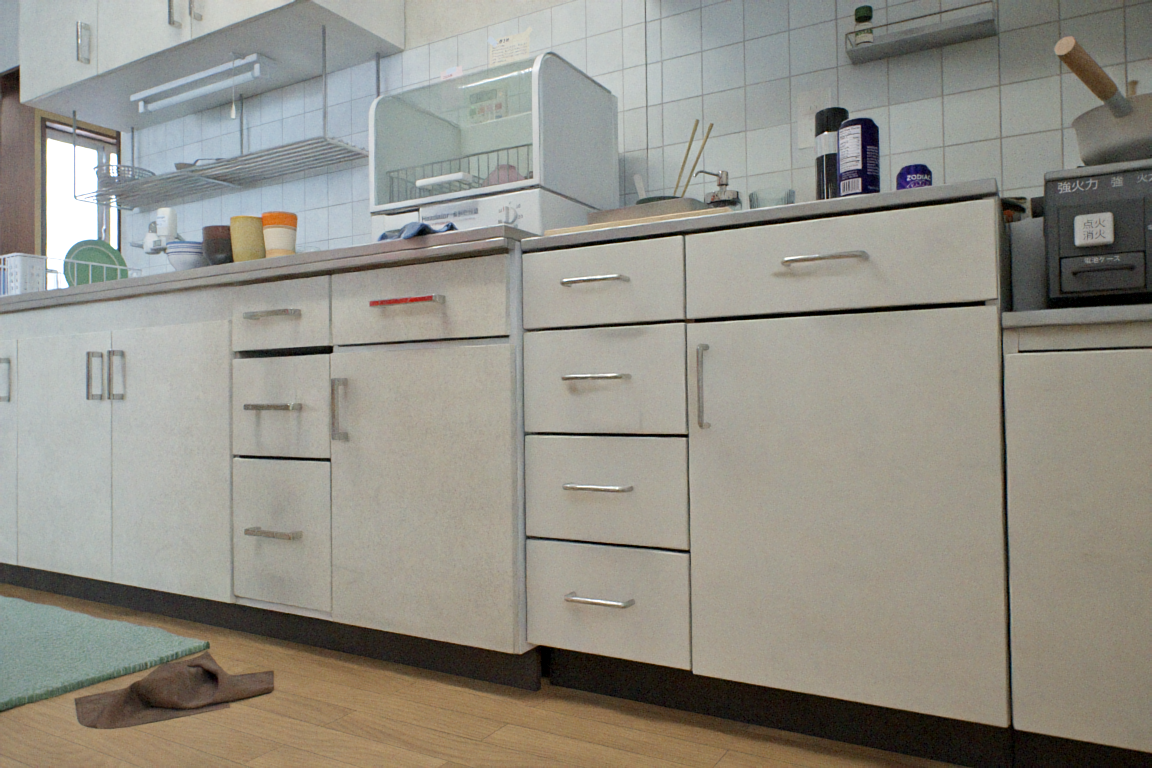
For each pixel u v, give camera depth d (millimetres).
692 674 1340
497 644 1404
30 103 2655
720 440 1237
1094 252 1028
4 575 2376
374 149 1752
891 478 1112
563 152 1616
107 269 2643
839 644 1145
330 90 2434
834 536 1150
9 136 3442
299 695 1443
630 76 1928
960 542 1069
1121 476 981
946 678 1076
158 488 1895
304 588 1651
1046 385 1021
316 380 1639
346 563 1587
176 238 2384
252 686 1484
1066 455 1009
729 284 1232
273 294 1707
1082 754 1065
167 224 2271
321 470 1630
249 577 1736
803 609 1171
